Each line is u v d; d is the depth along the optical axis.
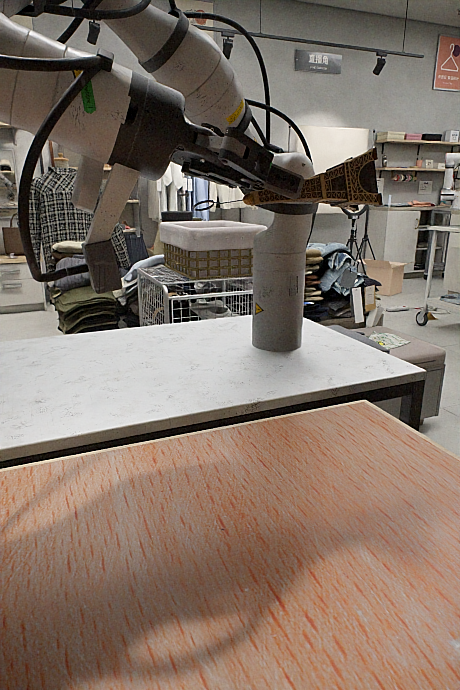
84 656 0.291
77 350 0.858
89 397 0.663
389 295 5.240
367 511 0.423
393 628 0.310
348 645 0.299
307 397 0.682
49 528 0.402
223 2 4.803
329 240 6.035
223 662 0.288
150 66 0.616
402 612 0.322
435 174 6.373
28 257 0.384
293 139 5.483
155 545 0.383
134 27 0.590
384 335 2.297
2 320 4.244
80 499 0.440
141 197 5.024
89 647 0.297
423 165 6.260
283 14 5.057
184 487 0.458
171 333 0.960
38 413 0.615
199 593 0.337
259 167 0.410
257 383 0.711
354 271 2.550
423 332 3.893
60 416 0.607
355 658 0.290
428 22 5.719
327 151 5.348
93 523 0.408
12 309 4.503
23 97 0.347
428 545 0.383
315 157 5.314
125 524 0.407
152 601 0.331
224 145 0.372
